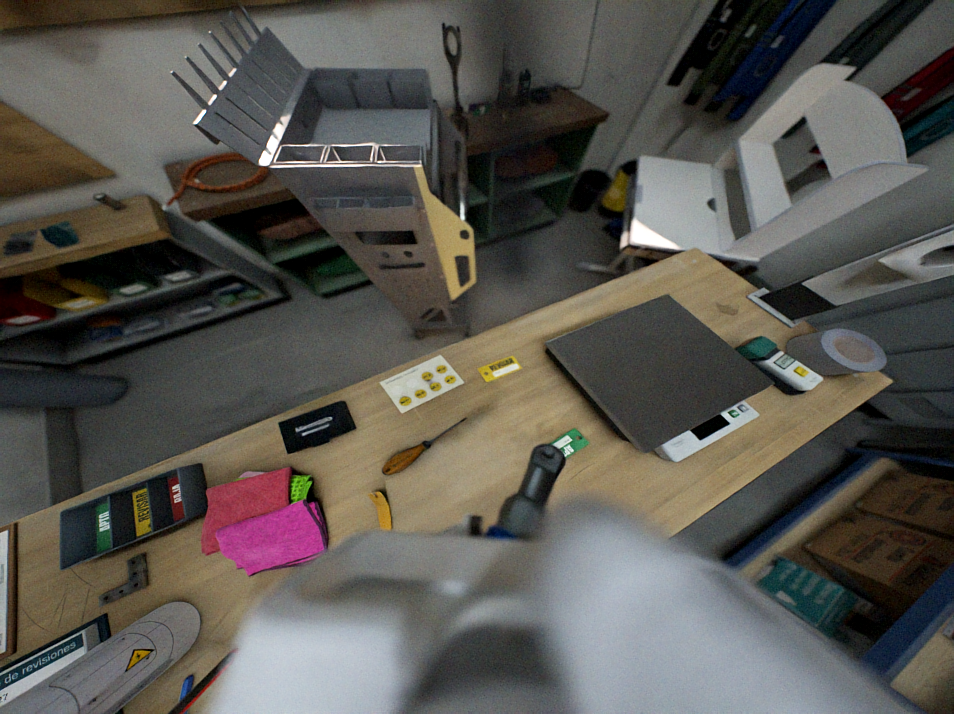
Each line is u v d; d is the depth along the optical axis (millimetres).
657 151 1589
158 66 691
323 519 321
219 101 399
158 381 1268
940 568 744
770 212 686
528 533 134
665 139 1518
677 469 362
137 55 663
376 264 735
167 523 312
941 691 562
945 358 933
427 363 418
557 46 1047
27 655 266
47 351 1168
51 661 258
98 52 636
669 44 1239
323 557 91
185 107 777
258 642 56
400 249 671
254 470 347
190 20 650
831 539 941
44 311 982
